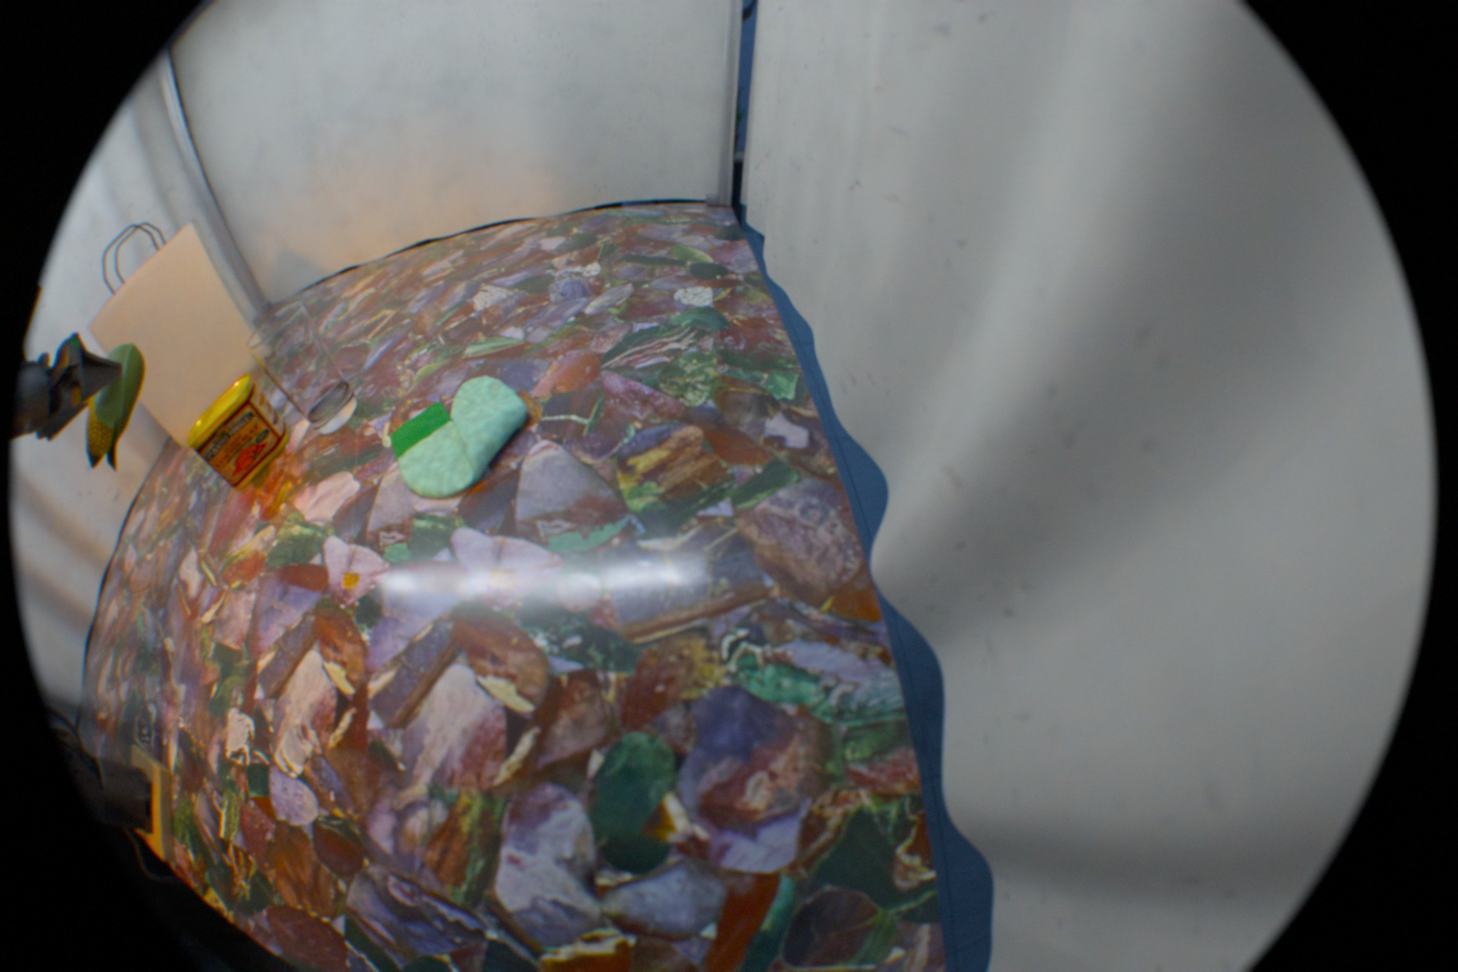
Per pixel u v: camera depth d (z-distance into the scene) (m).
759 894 0.137
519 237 0.519
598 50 0.365
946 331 0.187
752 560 0.242
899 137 0.159
